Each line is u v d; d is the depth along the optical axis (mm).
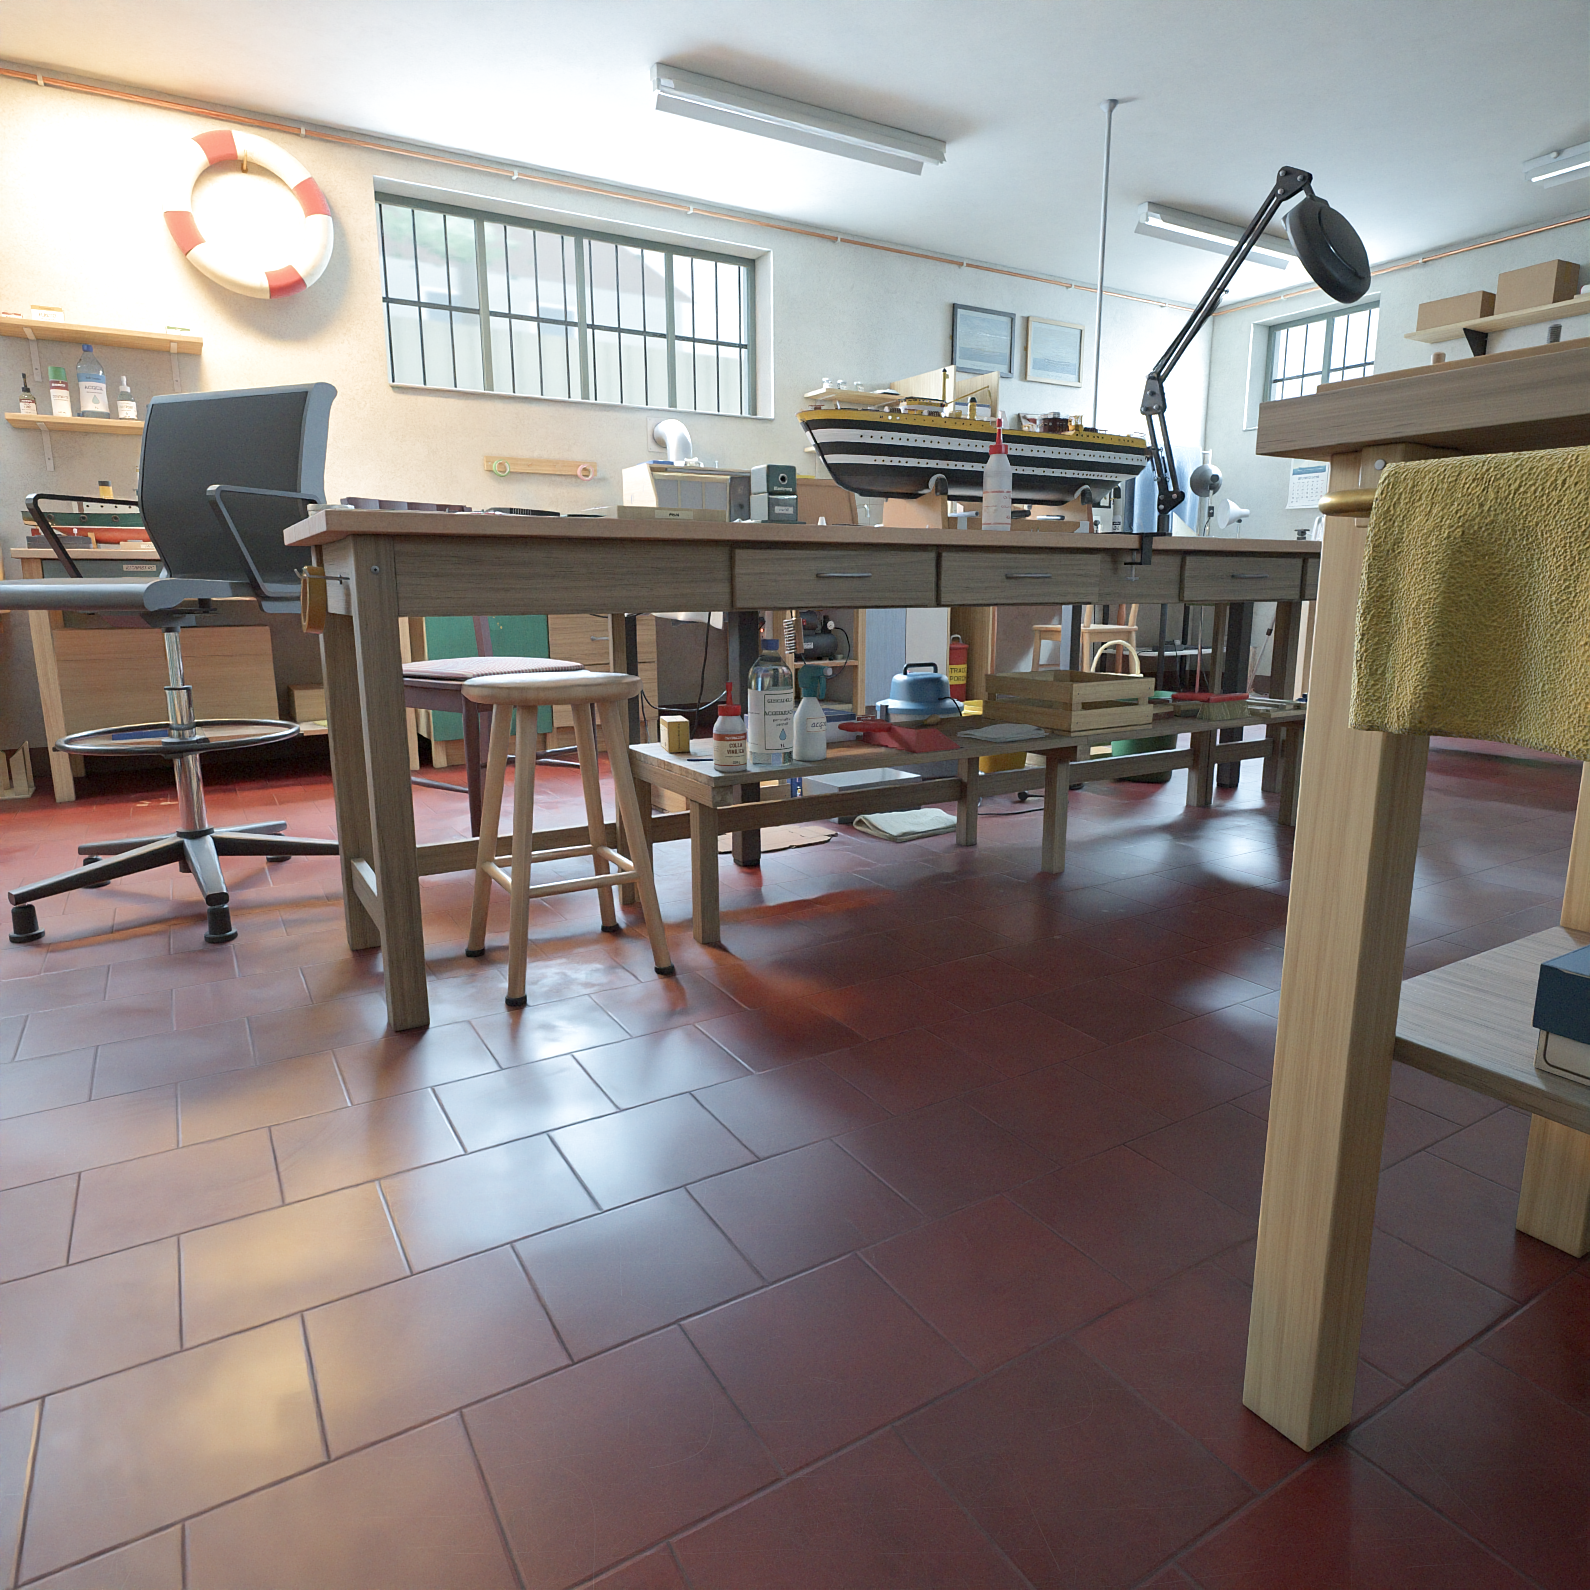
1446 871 2453
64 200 3537
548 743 4136
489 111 3781
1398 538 582
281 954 1931
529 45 3322
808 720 1990
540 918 2134
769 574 1784
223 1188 1178
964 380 5290
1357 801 721
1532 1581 707
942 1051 1517
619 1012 1661
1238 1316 965
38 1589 706
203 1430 839
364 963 1883
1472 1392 873
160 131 3641
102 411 3562
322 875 2461
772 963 1874
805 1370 901
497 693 1647
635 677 1807
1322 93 3670
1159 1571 716
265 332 3904
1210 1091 1393
